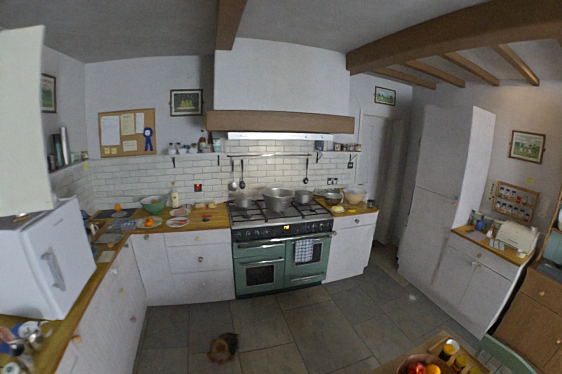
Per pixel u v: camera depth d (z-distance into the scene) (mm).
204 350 1566
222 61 1588
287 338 1753
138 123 1965
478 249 1549
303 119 1885
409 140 2986
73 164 1352
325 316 2010
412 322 1820
